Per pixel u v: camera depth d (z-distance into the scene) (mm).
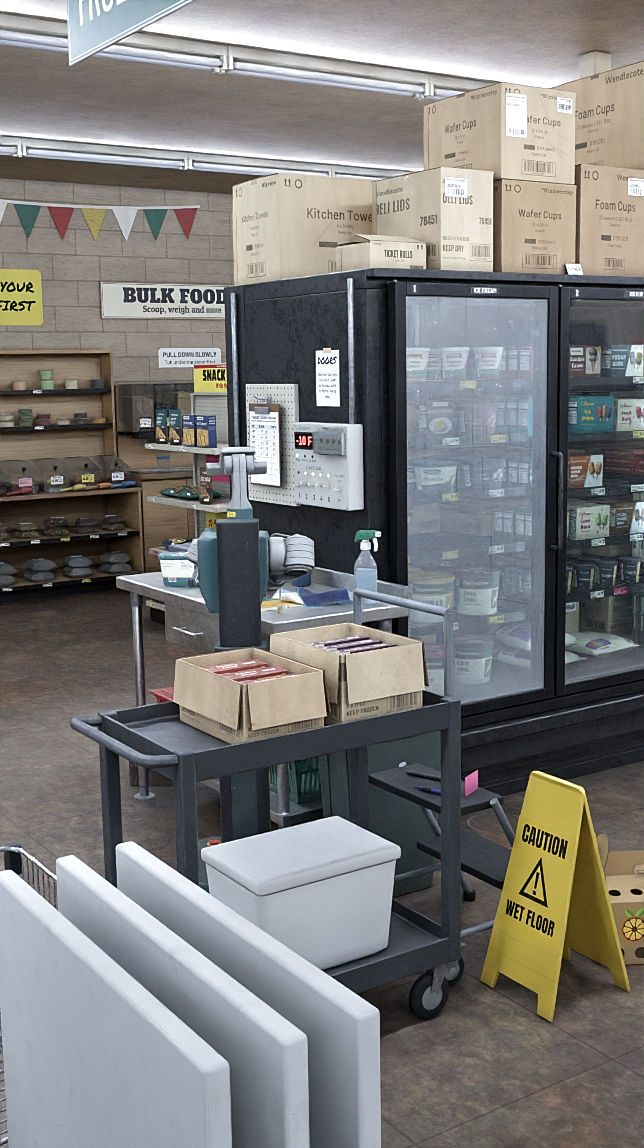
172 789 5266
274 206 4879
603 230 4956
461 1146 2814
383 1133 2867
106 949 1555
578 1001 3448
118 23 3381
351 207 5021
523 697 4959
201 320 10989
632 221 5035
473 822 4822
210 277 10986
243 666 3229
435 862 4437
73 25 3616
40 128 7938
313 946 3201
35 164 9285
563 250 4856
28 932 1530
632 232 5043
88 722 3144
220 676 3041
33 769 5566
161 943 1422
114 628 8628
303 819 4266
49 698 6786
